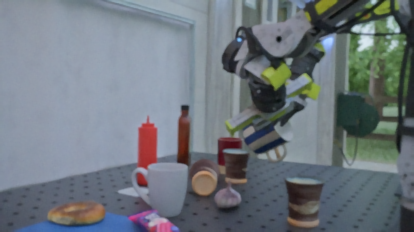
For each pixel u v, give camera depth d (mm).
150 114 1629
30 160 1179
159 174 887
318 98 5365
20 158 1156
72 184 1190
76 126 1320
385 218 935
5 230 803
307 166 1553
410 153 599
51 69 1213
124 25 1495
